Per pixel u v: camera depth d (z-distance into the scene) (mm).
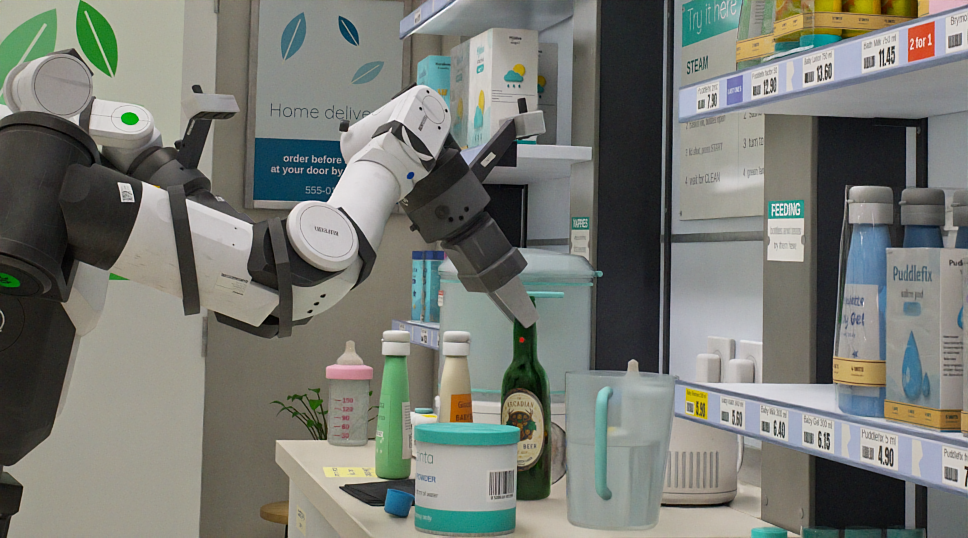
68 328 1765
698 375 2287
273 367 4270
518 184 3382
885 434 1242
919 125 1756
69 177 1617
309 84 4334
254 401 4254
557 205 3159
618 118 2574
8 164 1603
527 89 2736
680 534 1739
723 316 2303
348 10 4369
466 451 1696
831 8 1468
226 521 4218
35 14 3579
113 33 3609
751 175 2205
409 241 4365
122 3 3618
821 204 1777
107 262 1642
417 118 1906
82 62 1831
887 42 1265
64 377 1779
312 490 2121
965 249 1236
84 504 3526
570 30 3119
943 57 1180
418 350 4349
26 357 1729
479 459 1697
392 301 4345
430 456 1709
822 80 1376
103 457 3541
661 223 2572
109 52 3605
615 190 2565
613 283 2553
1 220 1573
